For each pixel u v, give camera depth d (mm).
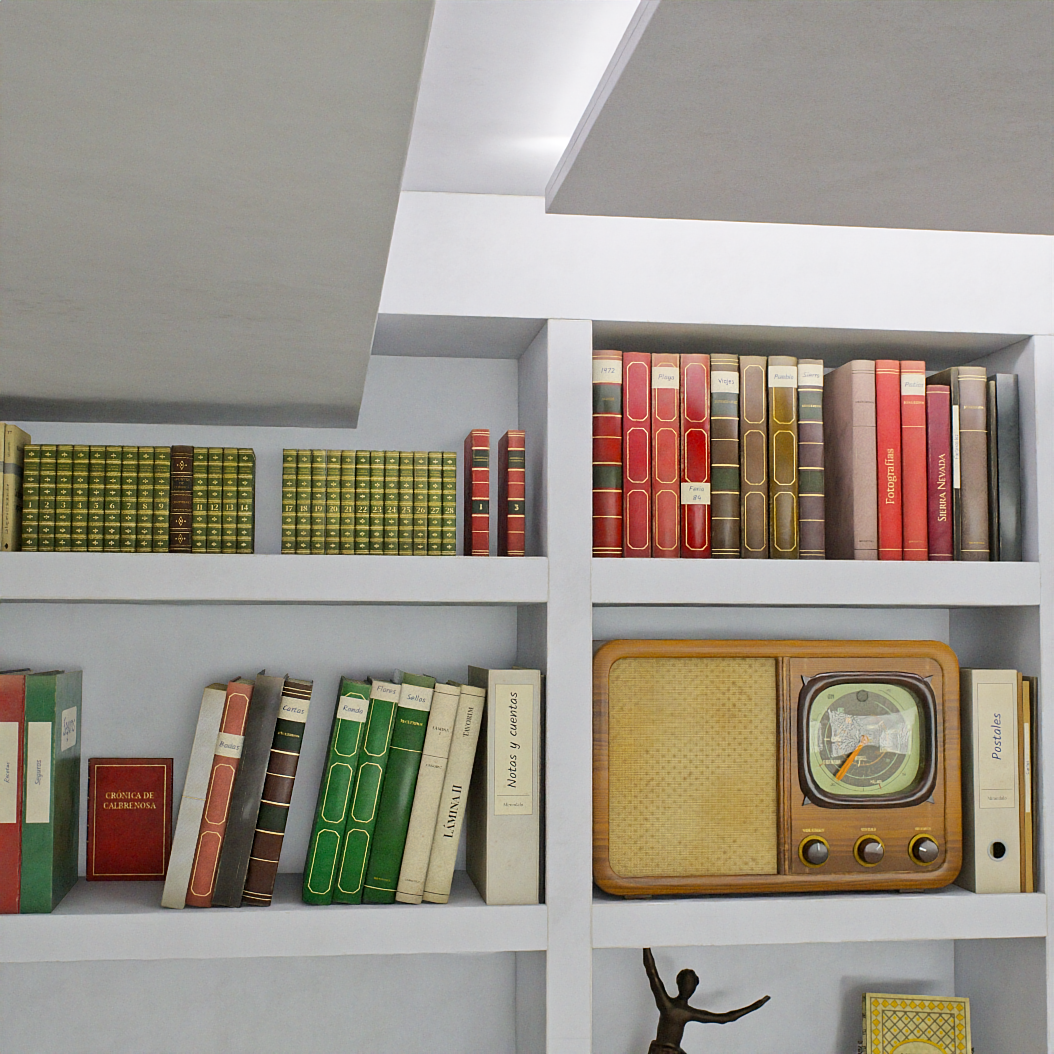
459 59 1604
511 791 2053
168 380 1916
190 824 2005
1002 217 1883
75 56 835
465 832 2348
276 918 1989
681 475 2136
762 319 2138
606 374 2128
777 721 2118
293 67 851
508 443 2103
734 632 2429
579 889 2046
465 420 2393
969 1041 2238
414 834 2045
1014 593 2161
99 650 2292
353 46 820
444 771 2061
